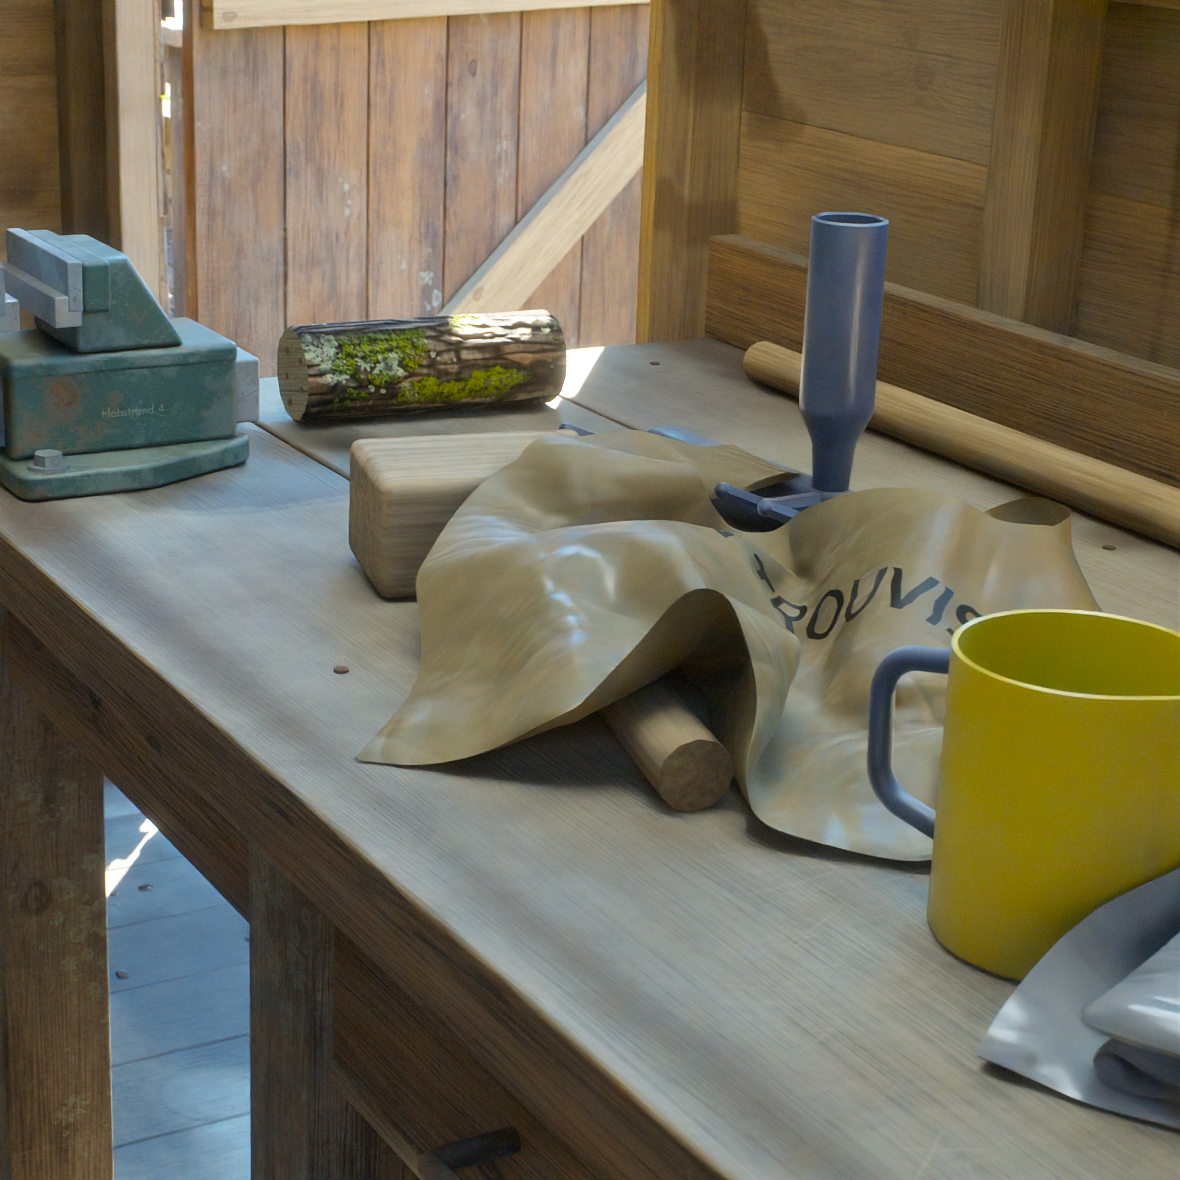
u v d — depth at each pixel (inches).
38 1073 57.92
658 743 35.08
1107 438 52.59
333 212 117.41
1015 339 54.80
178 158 174.18
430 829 34.24
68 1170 59.14
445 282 124.84
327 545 46.74
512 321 56.61
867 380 45.80
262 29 111.21
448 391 55.81
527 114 126.78
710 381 60.94
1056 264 57.16
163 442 50.90
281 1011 41.30
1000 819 29.93
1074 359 53.18
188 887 108.45
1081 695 29.04
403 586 43.51
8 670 54.48
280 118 113.33
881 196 63.96
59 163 116.28
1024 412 54.86
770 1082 27.88
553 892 32.44
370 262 120.20
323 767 36.24
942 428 53.97
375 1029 38.85
